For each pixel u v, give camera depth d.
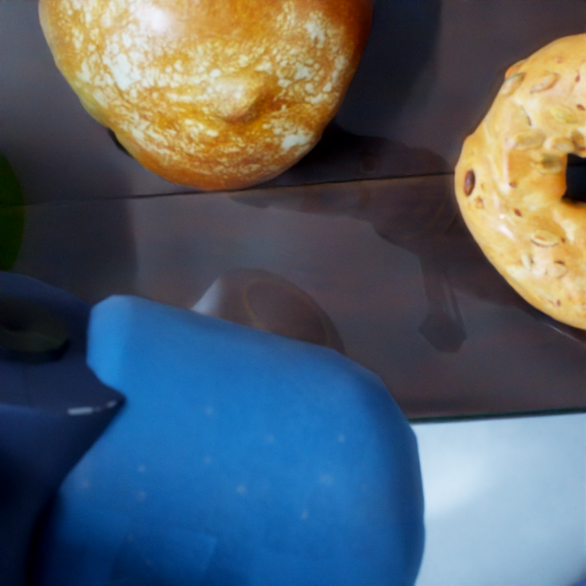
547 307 0.515
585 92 0.500
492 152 0.512
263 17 0.469
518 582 1.126
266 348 0.071
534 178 0.508
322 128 0.499
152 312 0.071
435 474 1.118
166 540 0.066
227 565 0.067
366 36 0.500
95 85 0.485
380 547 0.069
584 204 0.522
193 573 0.067
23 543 0.066
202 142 0.484
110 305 0.071
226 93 0.474
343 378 0.071
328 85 0.490
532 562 1.124
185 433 0.067
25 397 0.064
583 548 1.122
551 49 0.508
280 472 0.067
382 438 0.070
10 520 0.065
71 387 0.066
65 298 0.072
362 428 0.070
